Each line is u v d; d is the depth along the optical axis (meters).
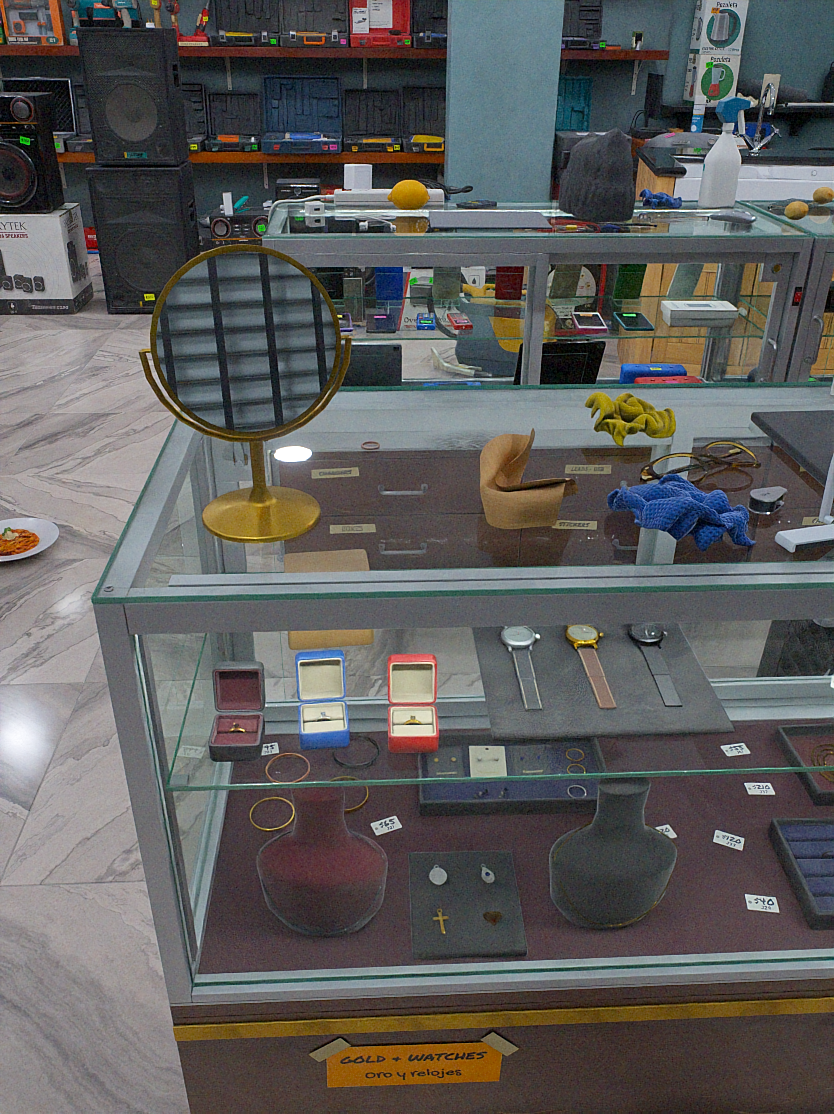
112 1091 1.349
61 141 5.958
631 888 1.027
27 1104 1.331
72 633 2.370
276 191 4.893
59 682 2.192
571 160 2.254
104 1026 1.436
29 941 1.569
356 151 6.123
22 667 2.242
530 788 1.264
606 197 2.191
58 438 3.498
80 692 2.161
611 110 6.436
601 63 6.290
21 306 4.976
